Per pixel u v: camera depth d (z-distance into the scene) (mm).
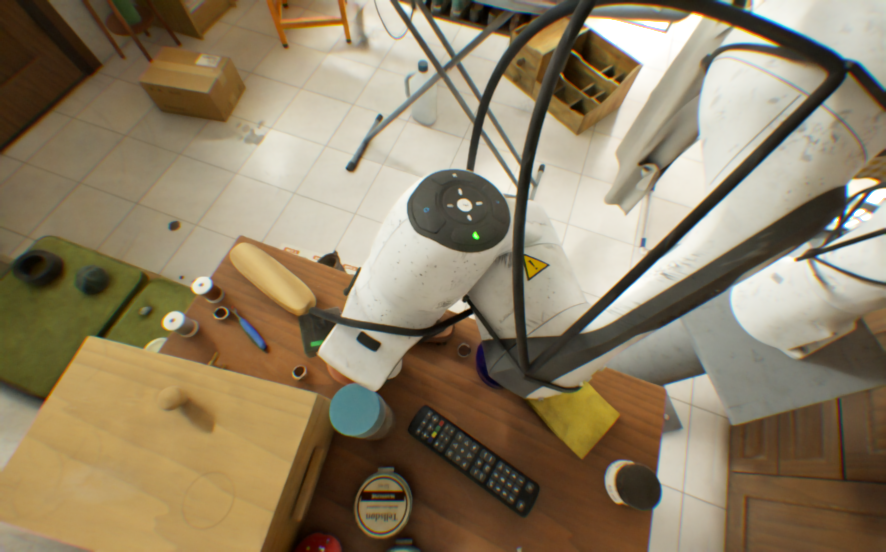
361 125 1917
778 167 208
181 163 1777
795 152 204
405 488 497
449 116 1965
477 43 1215
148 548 372
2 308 998
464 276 263
